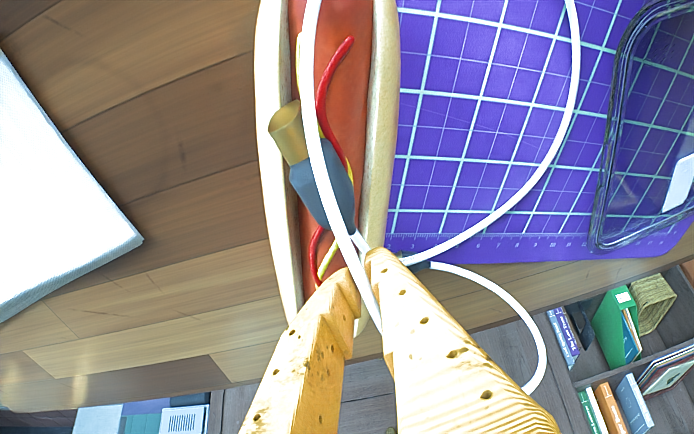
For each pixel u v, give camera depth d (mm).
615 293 1473
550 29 124
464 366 56
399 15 120
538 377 130
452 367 57
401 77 134
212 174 156
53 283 180
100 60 120
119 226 163
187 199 163
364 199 132
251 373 262
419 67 132
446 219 180
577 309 1568
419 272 208
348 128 110
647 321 1592
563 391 1179
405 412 55
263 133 112
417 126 147
